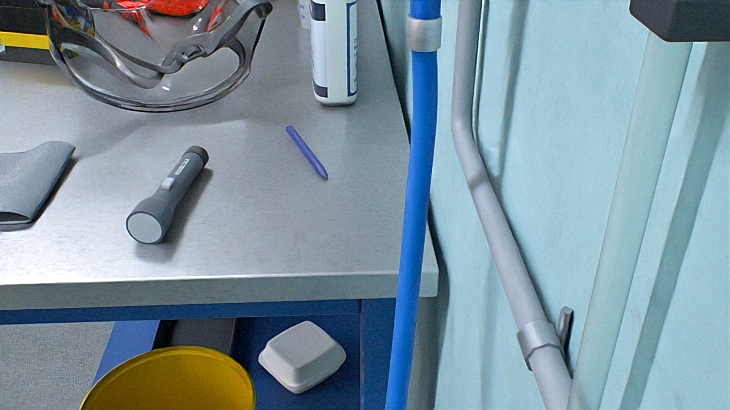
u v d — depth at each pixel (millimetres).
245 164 817
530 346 323
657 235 236
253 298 652
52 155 795
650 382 244
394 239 688
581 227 308
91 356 1786
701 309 209
